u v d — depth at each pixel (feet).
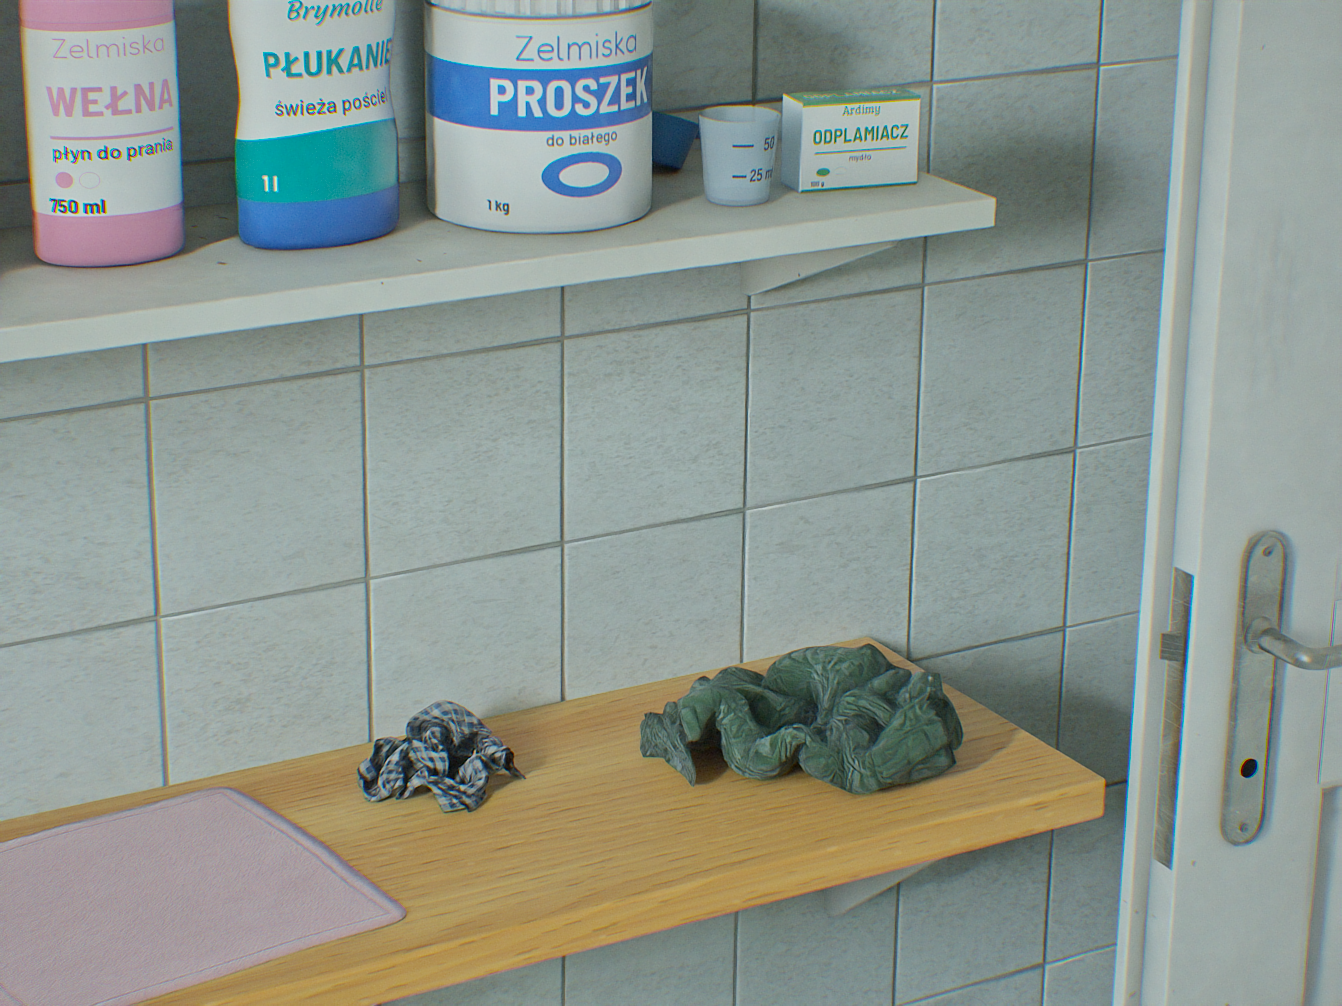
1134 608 7.928
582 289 6.760
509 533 6.859
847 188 6.414
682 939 7.483
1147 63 7.394
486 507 6.806
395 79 6.366
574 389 6.830
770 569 7.272
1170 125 7.490
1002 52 7.157
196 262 5.775
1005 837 6.580
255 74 5.748
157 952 5.845
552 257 5.854
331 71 5.774
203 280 5.650
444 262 5.798
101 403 6.250
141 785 6.570
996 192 7.275
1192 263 6.356
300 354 6.448
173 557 6.440
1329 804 6.990
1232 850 6.819
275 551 6.563
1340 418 6.568
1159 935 6.845
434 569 6.788
